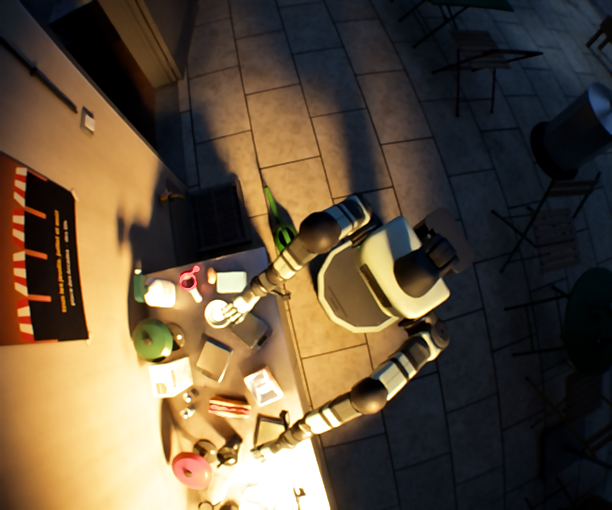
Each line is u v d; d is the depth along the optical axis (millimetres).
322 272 1929
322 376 2079
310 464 1161
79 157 933
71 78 877
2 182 552
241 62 2421
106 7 1440
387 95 2365
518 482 1915
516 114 2355
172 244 1750
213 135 2322
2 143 552
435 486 1942
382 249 966
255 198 2248
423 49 2441
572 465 1907
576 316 1415
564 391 2019
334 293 1910
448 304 2138
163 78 2313
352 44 2443
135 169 1409
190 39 2436
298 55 2425
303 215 2229
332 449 2003
